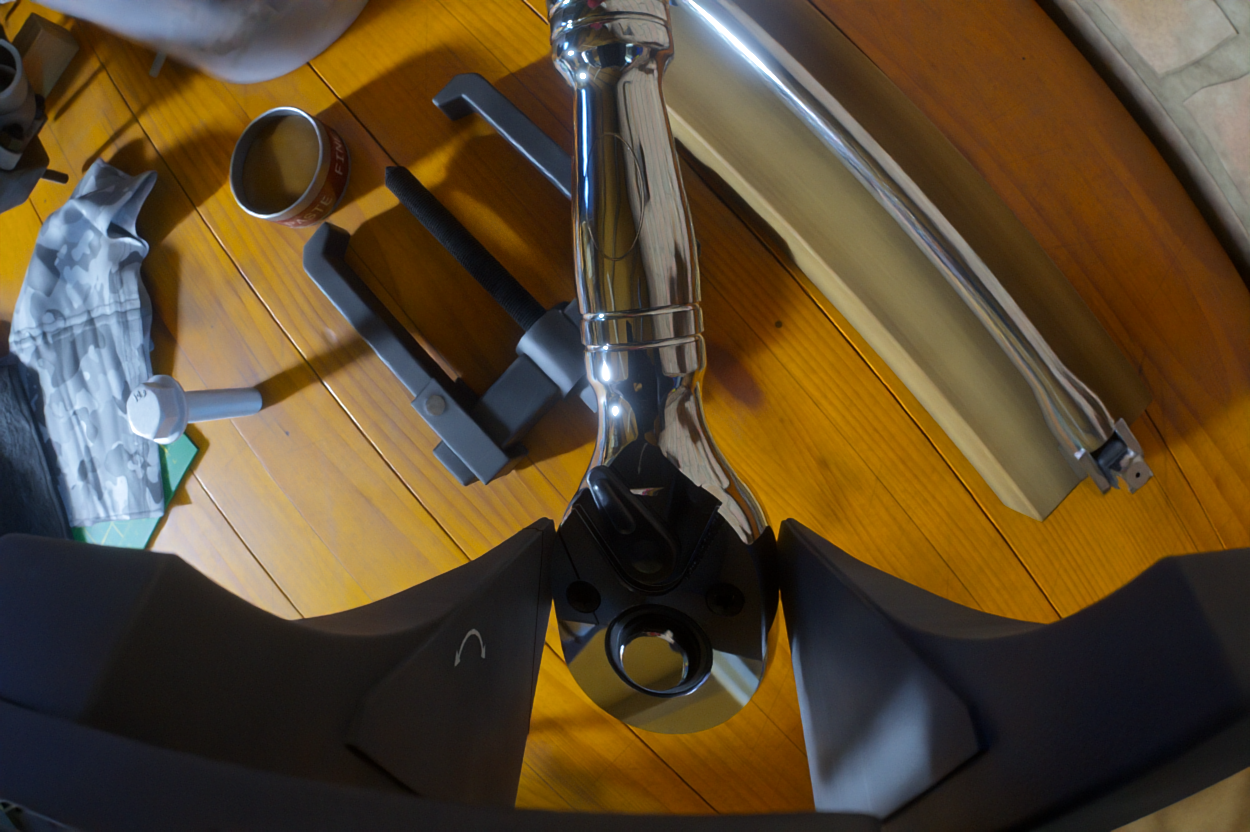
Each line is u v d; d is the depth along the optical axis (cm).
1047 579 30.9
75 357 33.2
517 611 11.1
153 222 33.0
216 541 34.3
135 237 32.8
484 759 9.2
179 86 32.2
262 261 32.6
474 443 29.0
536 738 33.7
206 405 28.5
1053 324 26.0
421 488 32.9
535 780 33.9
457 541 33.0
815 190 26.4
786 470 31.4
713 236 30.8
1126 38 25.4
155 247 33.1
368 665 5.8
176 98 32.2
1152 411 29.6
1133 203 28.8
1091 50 28.1
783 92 24.4
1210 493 29.7
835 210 26.4
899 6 28.9
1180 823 24.8
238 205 32.4
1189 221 28.5
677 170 12.2
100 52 32.4
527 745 33.7
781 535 14.1
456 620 8.1
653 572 12.9
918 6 28.9
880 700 7.7
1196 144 26.3
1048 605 30.9
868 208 26.2
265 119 29.3
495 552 11.1
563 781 33.8
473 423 28.9
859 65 25.7
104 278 32.1
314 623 6.6
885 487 31.1
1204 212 28.8
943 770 5.8
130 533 34.5
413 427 32.7
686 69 26.3
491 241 31.6
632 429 12.7
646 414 12.6
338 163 30.4
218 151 32.3
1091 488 25.4
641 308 12.0
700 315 12.9
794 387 31.1
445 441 29.1
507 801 10.4
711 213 30.7
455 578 9.5
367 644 5.8
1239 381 29.0
